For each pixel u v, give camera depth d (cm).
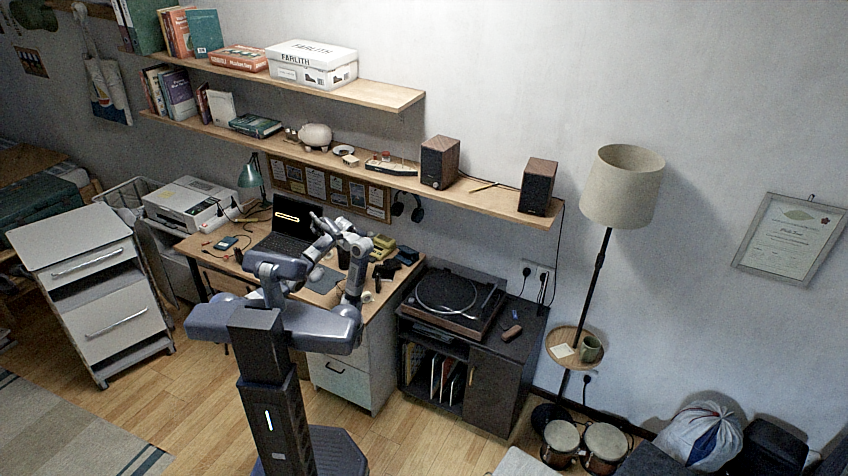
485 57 195.4
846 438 193.2
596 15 170.2
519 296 245.5
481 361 227.2
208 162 310.0
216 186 307.2
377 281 232.1
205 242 263.9
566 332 241.6
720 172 178.6
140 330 275.3
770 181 172.8
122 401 272.4
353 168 229.2
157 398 274.6
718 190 182.1
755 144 168.9
